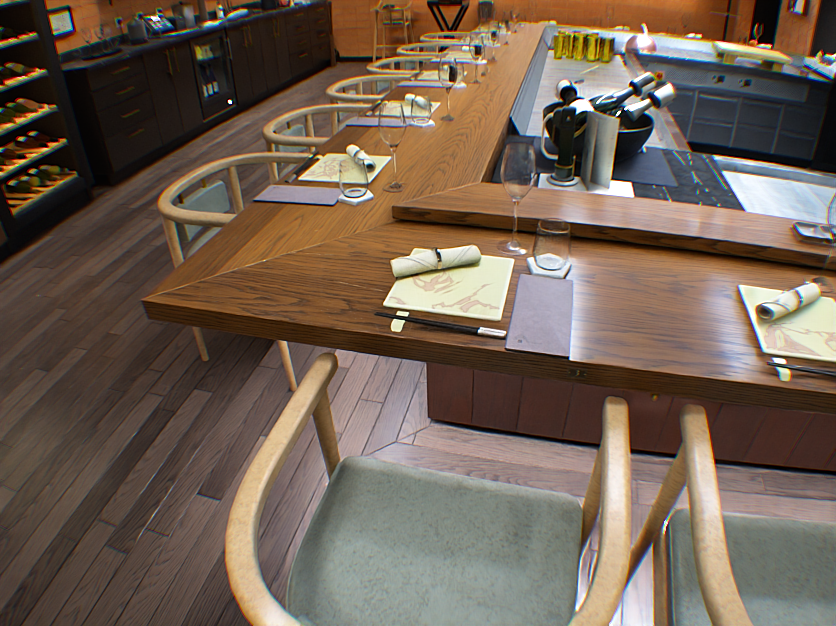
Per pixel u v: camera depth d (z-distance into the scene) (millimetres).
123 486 1539
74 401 1844
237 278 1080
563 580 855
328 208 1341
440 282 1023
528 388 1538
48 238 3007
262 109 5179
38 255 2829
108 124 3425
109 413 1797
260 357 2044
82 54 3634
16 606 1179
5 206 2713
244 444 1688
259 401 1849
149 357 2054
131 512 1462
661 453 1610
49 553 1325
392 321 927
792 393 779
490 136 1649
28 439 1681
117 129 3520
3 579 1239
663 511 934
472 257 1055
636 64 3164
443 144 1591
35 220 3024
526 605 820
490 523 953
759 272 1057
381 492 1016
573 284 1030
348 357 2035
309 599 837
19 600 1195
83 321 2267
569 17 6162
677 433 1502
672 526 933
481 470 1592
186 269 1117
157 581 1286
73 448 1657
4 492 1487
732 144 3723
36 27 2690
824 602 757
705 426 832
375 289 1032
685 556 872
